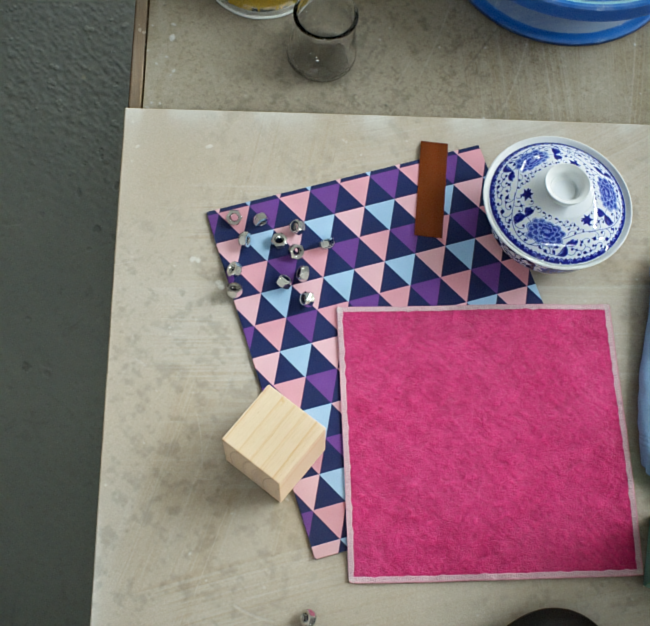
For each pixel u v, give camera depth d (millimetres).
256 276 1246
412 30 1381
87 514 2107
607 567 1144
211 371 1212
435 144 1303
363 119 1317
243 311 1232
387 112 1342
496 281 1248
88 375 2198
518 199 1201
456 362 1214
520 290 1245
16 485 2124
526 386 1205
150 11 1386
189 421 1193
